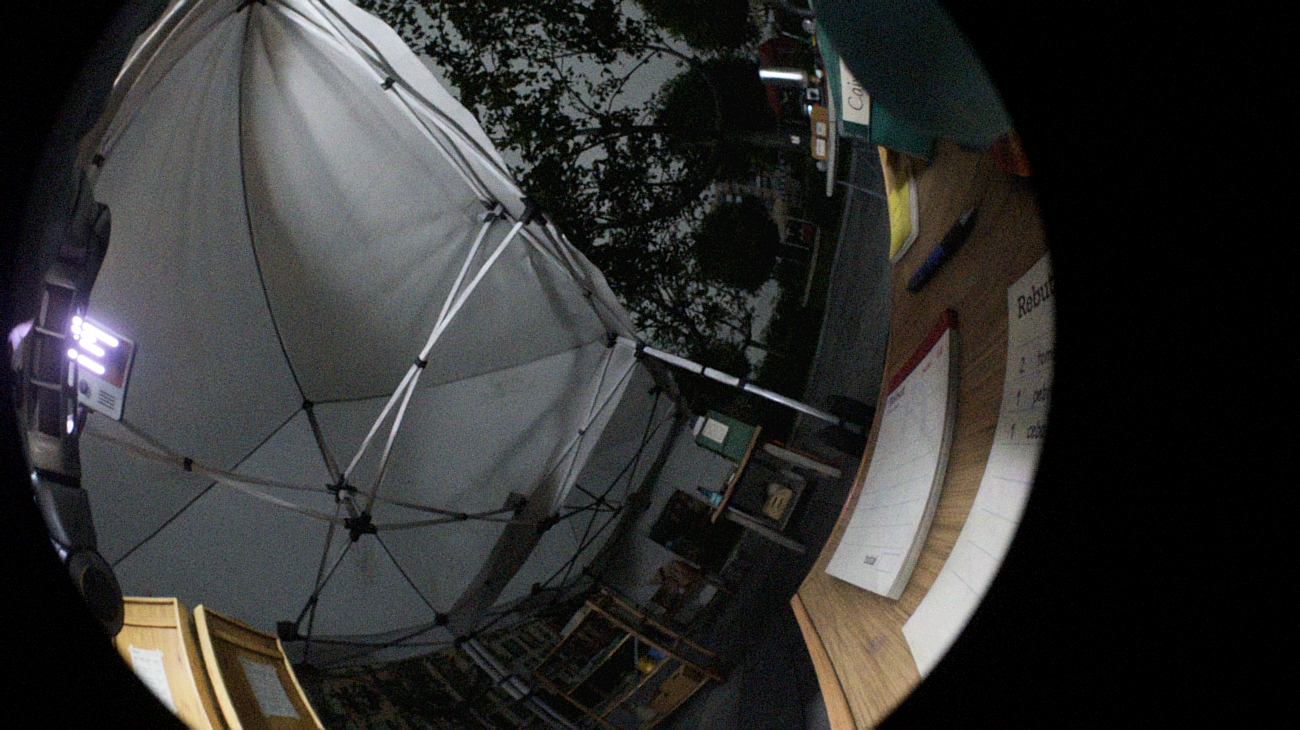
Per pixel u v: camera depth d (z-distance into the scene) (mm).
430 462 2070
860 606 60
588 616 1871
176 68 348
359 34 671
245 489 783
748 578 2550
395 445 1998
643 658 1524
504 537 2337
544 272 1892
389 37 685
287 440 1638
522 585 3167
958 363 61
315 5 491
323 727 286
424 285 1594
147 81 251
